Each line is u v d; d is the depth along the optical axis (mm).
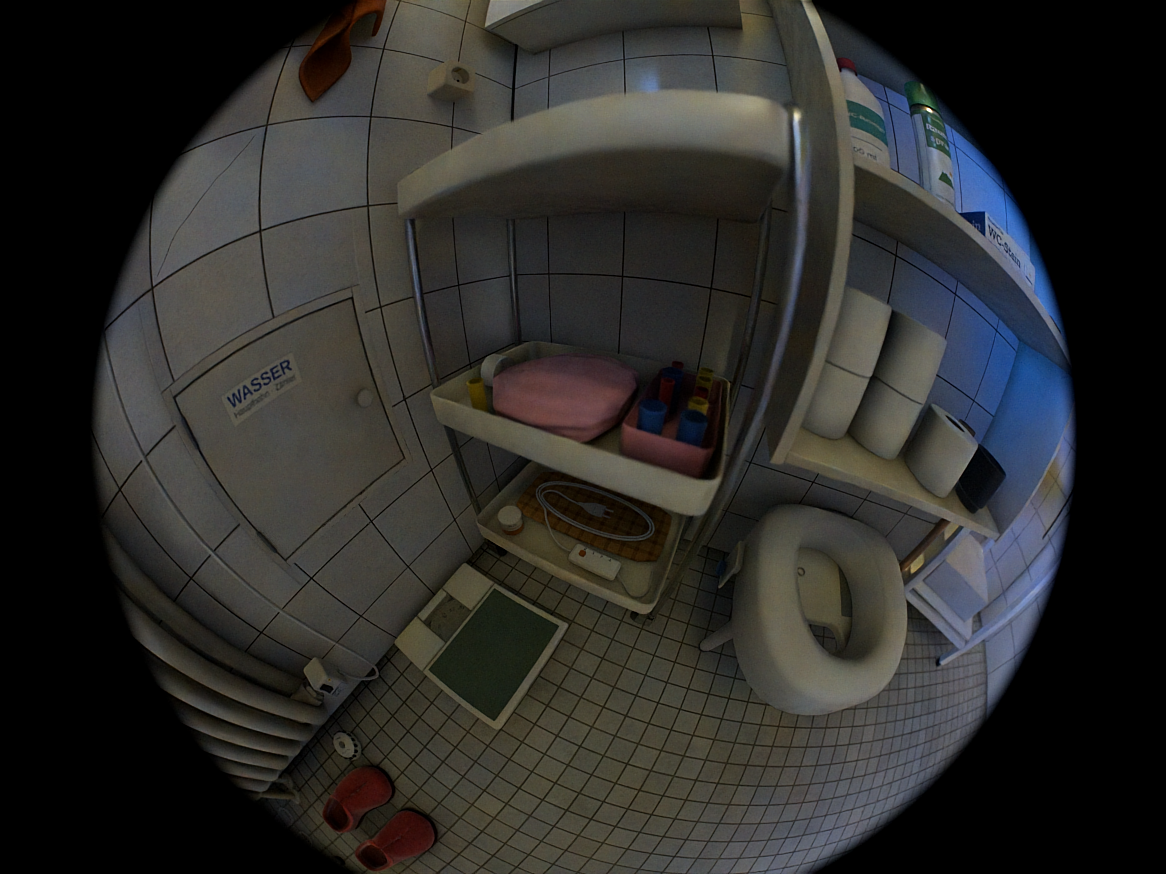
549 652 427
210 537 106
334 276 217
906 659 224
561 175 173
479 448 588
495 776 230
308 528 257
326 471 280
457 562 601
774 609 272
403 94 123
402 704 316
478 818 136
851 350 215
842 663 179
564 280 478
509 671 387
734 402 399
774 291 323
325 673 195
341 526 313
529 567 638
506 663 400
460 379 422
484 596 516
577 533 568
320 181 130
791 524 383
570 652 469
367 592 364
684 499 248
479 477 612
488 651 415
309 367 228
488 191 200
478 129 264
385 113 130
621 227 378
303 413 234
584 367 406
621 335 491
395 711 297
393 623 425
